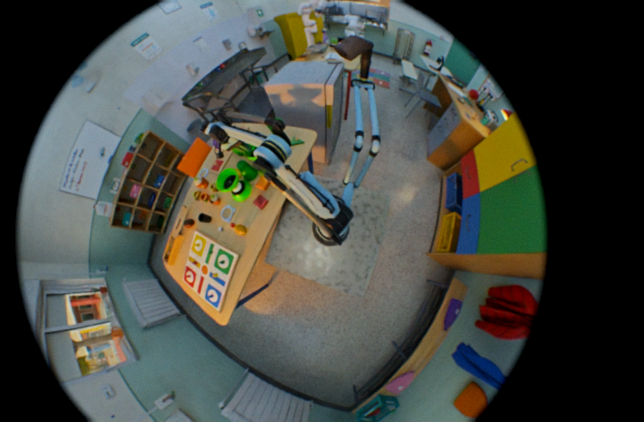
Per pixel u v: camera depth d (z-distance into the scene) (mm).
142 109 800
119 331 631
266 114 1225
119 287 1067
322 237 491
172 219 1847
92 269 835
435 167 915
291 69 547
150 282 1488
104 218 985
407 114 1025
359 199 556
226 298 627
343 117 1278
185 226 692
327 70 472
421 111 944
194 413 433
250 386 898
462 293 492
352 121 1243
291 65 557
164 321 1174
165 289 1705
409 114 951
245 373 1124
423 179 969
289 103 682
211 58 953
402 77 975
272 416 616
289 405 821
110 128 571
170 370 705
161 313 1184
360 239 540
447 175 778
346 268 543
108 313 730
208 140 1836
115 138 704
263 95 1306
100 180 761
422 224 955
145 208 1406
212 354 1182
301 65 533
